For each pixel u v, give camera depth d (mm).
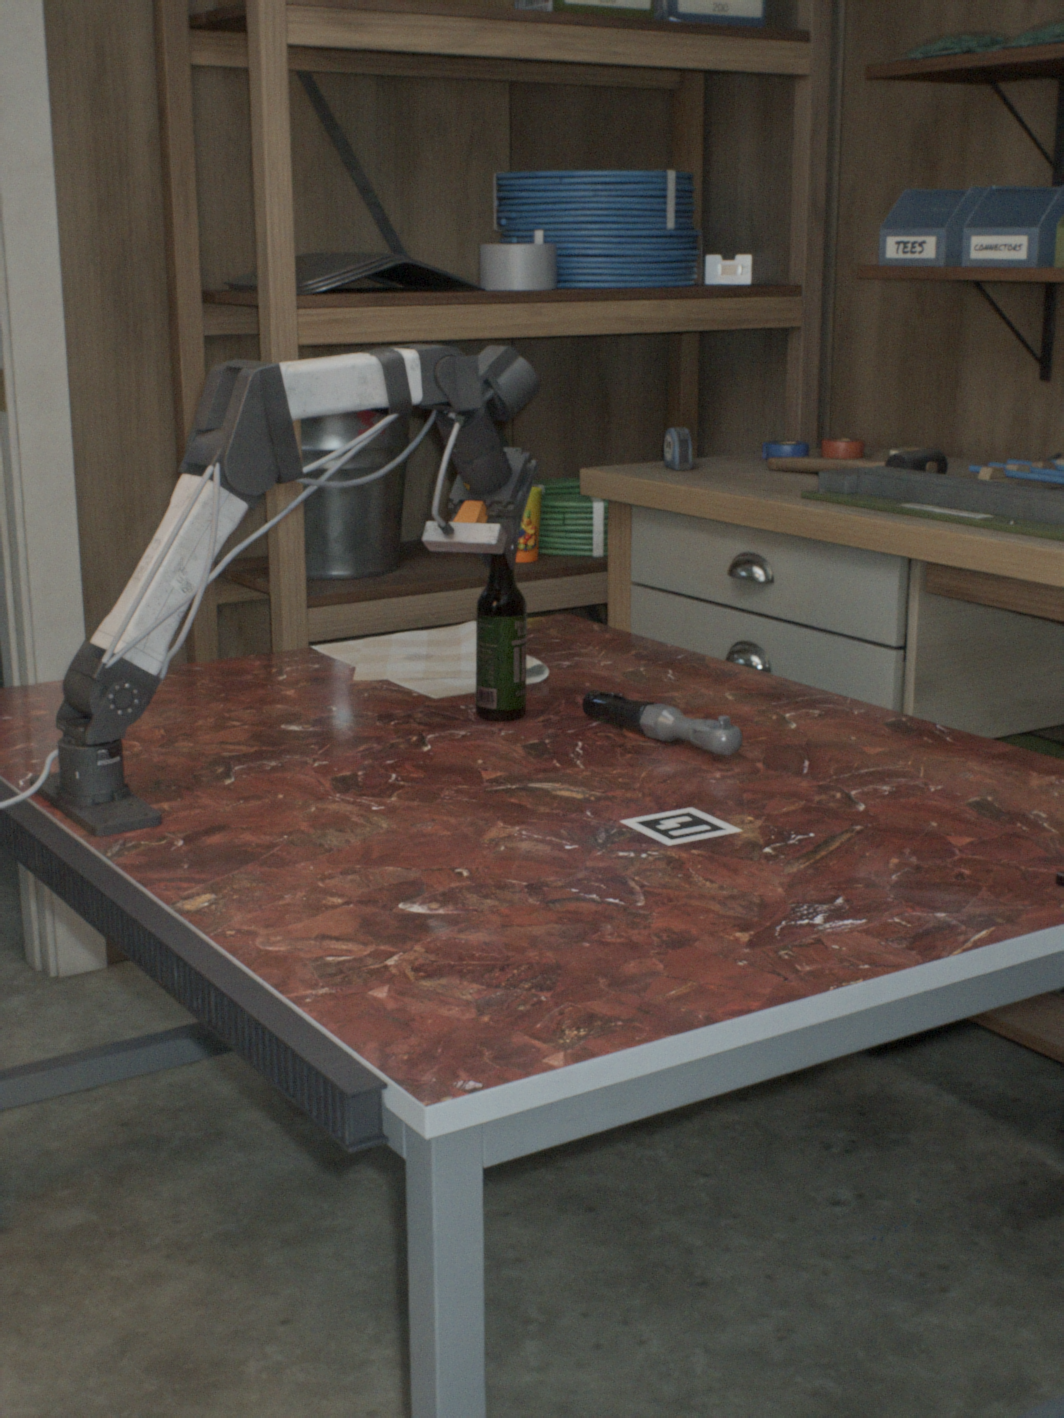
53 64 2940
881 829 1743
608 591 3144
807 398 3423
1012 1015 2557
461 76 3312
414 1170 1238
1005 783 1888
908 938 1471
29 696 2265
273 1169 2593
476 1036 1292
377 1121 1236
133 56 3008
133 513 3174
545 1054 1263
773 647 2771
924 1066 2908
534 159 3464
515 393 1995
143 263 3090
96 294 3057
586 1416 2046
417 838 1721
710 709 2190
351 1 2767
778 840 1712
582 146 3516
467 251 3426
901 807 1810
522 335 3054
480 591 3115
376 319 2900
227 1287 2301
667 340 3723
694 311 3239
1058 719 2744
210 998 1407
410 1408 2061
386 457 3055
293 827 1755
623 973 1402
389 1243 2400
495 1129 1235
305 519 3054
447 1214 1228
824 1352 2162
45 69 2924
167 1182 2558
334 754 2004
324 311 2847
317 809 1810
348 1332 2205
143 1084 2856
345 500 3039
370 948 1454
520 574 3155
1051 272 2672
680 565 2935
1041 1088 2832
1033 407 3061
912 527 2455
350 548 3070
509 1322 2224
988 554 2348
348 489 3034
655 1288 2295
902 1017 1432
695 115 3585
